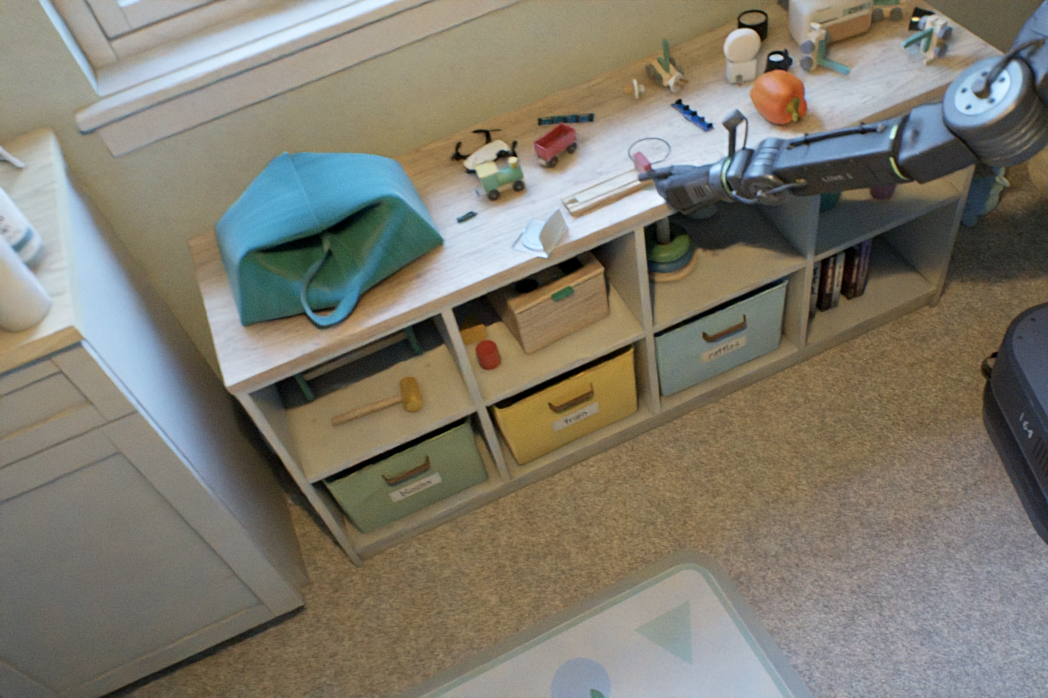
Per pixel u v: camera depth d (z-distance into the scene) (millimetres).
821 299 1929
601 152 1539
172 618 1588
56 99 1354
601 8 1600
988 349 1902
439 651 1698
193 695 1728
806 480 1787
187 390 1528
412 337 1675
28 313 1067
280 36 1402
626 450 1901
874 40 1600
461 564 1802
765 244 1739
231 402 1845
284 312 1382
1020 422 1579
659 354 1769
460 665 1671
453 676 1656
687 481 1831
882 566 1654
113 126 1401
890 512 1716
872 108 1490
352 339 1385
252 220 1357
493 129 1590
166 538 1435
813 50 1542
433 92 1588
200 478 1375
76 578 1419
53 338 1074
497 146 1566
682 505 1800
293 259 1423
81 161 1433
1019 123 963
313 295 1367
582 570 1750
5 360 1070
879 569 1652
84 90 1360
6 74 1303
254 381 1367
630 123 1574
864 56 1577
